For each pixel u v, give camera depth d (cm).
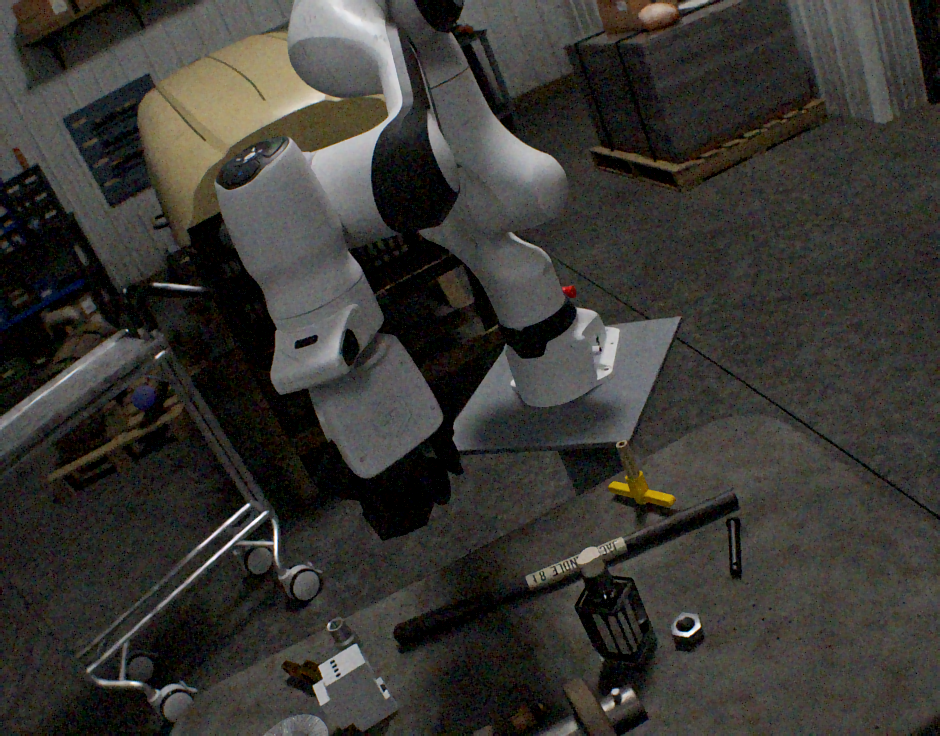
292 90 240.5
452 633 95.5
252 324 254.4
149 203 666.5
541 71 728.3
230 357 293.8
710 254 346.3
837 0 386.6
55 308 671.6
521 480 262.0
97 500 372.9
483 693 86.0
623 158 460.9
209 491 336.2
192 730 96.5
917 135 373.7
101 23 598.5
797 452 99.1
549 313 127.3
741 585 85.2
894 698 67.0
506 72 719.2
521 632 91.7
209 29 628.9
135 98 627.5
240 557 264.8
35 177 593.8
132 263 680.3
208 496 332.8
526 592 95.4
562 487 251.1
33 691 260.1
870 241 305.1
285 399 385.5
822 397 239.0
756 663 76.2
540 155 115.2
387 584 242.8
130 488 369.5
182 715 99.7
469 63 699.7
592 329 136.6
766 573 85.2
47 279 626.2
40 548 353.4
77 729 234.7
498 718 82.4
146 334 227.1
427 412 76.8
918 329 247.6
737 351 276.9
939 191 318.1
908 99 403.4
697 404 260.5
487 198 116.3
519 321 127.5
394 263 265.3
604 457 141.2
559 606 92.9
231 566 282.0
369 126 246.8
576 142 573.9
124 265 678.6
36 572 334.8
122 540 329.1
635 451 252.4
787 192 371.4
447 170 70.5
